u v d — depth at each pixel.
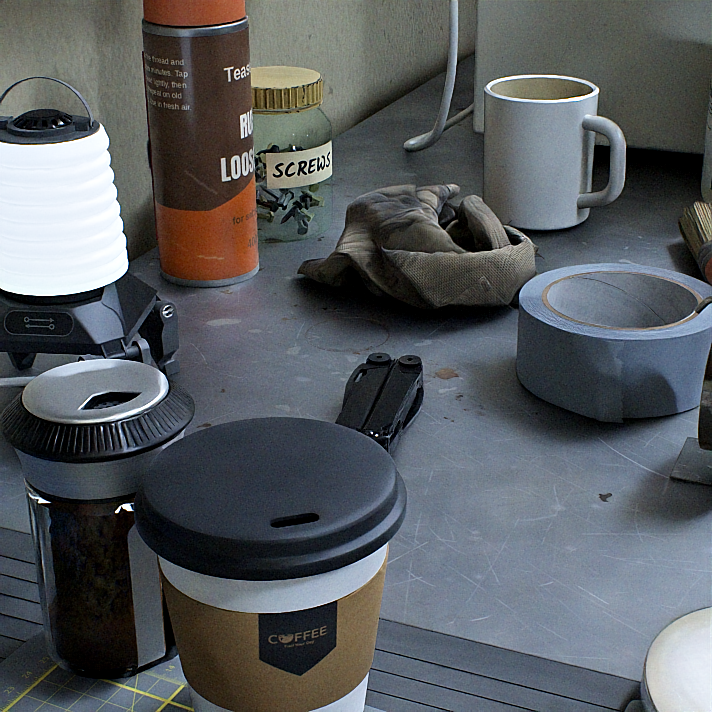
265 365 0.783
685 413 0.722
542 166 0.960
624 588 0.575
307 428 0.482
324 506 0.433
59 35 0.848
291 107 0.935
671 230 0.986
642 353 0.701
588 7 1.103
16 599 0.573
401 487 0.460
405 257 0.825
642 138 1.126
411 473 0.666
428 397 0.743
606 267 0.792
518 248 0.832
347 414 0.688
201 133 0.853
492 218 0.843
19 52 0.815
